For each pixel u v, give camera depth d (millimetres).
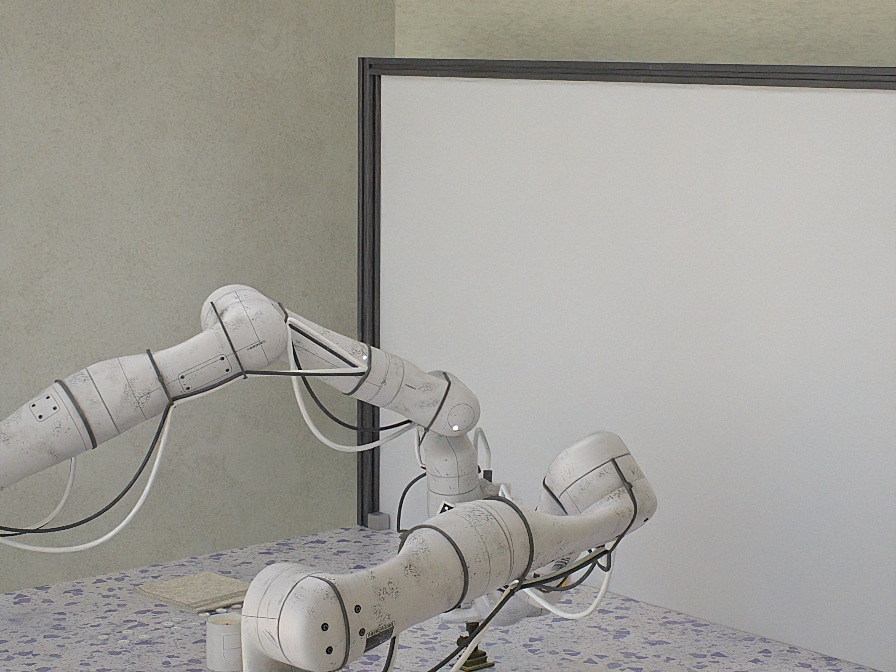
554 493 2221
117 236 3516
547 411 3282
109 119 3479
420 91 3449
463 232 3398
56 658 2848
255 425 3753
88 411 2426
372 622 1880
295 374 2508
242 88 3647
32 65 3373
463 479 2682
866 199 2765
